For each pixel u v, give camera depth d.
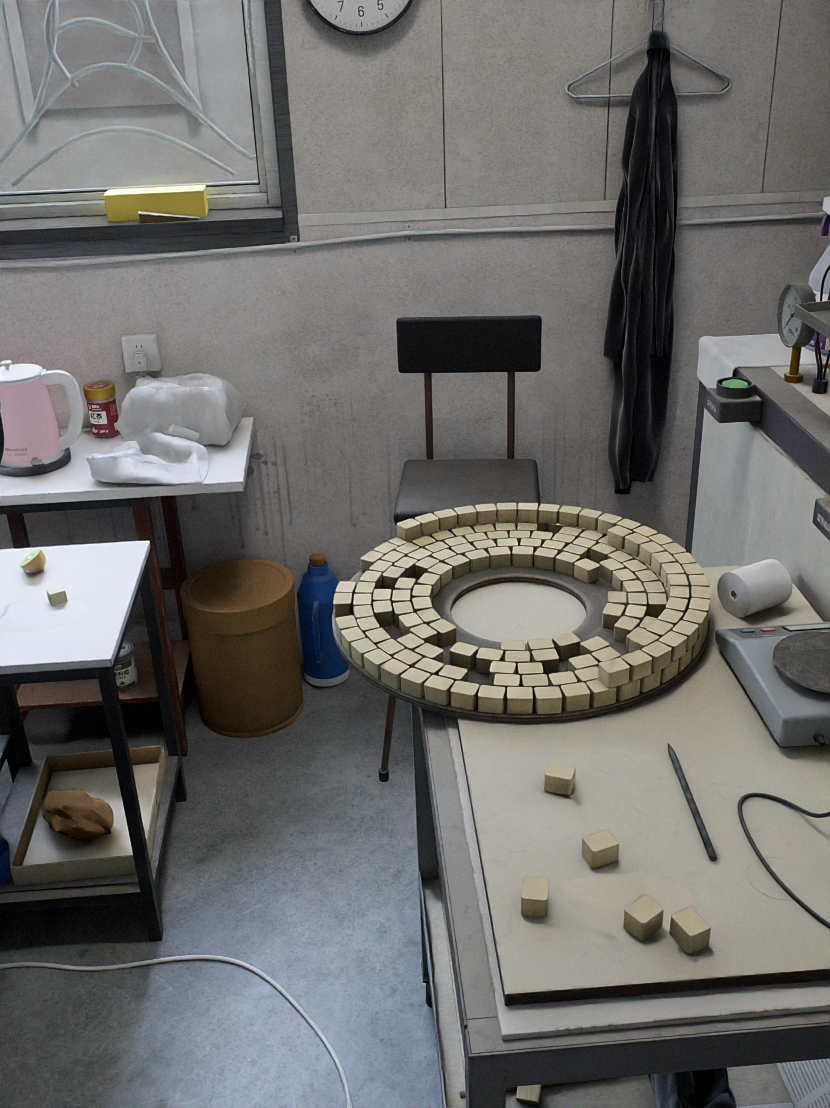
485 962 1.069
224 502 2.942
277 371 2.790
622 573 1.649
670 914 1.084
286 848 2.489
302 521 2.984
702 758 1.303
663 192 2.573
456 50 2.485
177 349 2.745
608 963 1.032
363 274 2.696
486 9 2.452
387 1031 2.038
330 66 2.480
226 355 2.762
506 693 1.397
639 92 2.494
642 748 1.324
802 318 1.642
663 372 2.812
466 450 2.927
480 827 1.207
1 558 2.308
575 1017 0.998
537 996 1.008
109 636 2.005
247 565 2.916
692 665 1.467
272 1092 1.931
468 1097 1.004
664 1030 0.992
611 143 2.601
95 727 2.935
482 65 2.503
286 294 2.704
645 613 1.554
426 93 2.521
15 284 2.644
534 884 1.094
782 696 1.321
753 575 1.570
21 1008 2.113
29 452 2.501
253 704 2.825
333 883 2.385
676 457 2.982
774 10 2.497
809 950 1.038
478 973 1.057
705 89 2.563
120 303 2.683
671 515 3.061
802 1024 0.993
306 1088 1.936
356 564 3.056
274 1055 1.999
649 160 2.542
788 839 1.174
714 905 1.093
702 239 2.720
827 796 1.234
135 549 2.325
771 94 2.579
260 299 2.705
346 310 2.733
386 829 2.535
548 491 2.999
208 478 2.467
